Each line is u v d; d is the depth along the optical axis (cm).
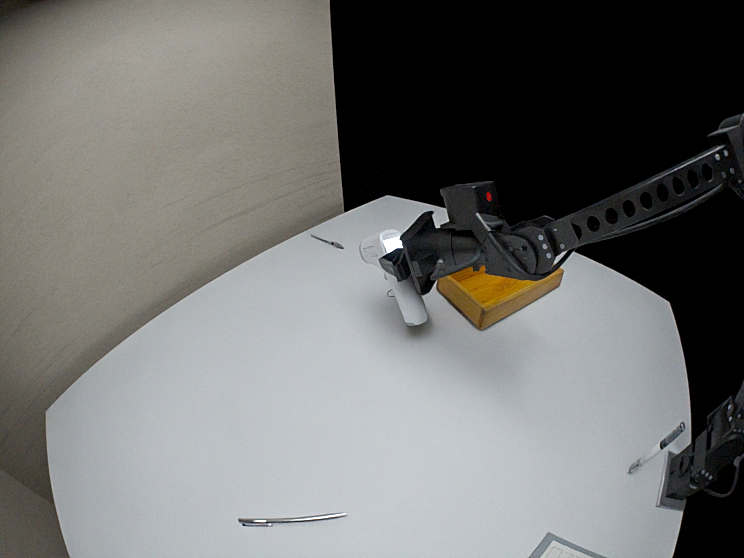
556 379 38.1
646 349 36.6
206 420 35.8
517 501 23.1
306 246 81.3
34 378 21.8
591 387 34.6
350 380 43.2
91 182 33.4
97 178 34.6
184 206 60.2
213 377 43.3
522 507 22.0
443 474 29.0
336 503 26.6
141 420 33.0
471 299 49.8
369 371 44.5
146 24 18.2
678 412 19.3
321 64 70.7
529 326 49.5
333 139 91.3
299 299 60.9
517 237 28.0
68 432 22.4
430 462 30.8
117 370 41.6
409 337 50.2
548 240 25.5
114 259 46.9
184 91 43.4
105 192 38.4
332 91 80.4
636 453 19.7
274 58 57.4
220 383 42.3
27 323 21.0
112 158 36.1
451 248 37.0
